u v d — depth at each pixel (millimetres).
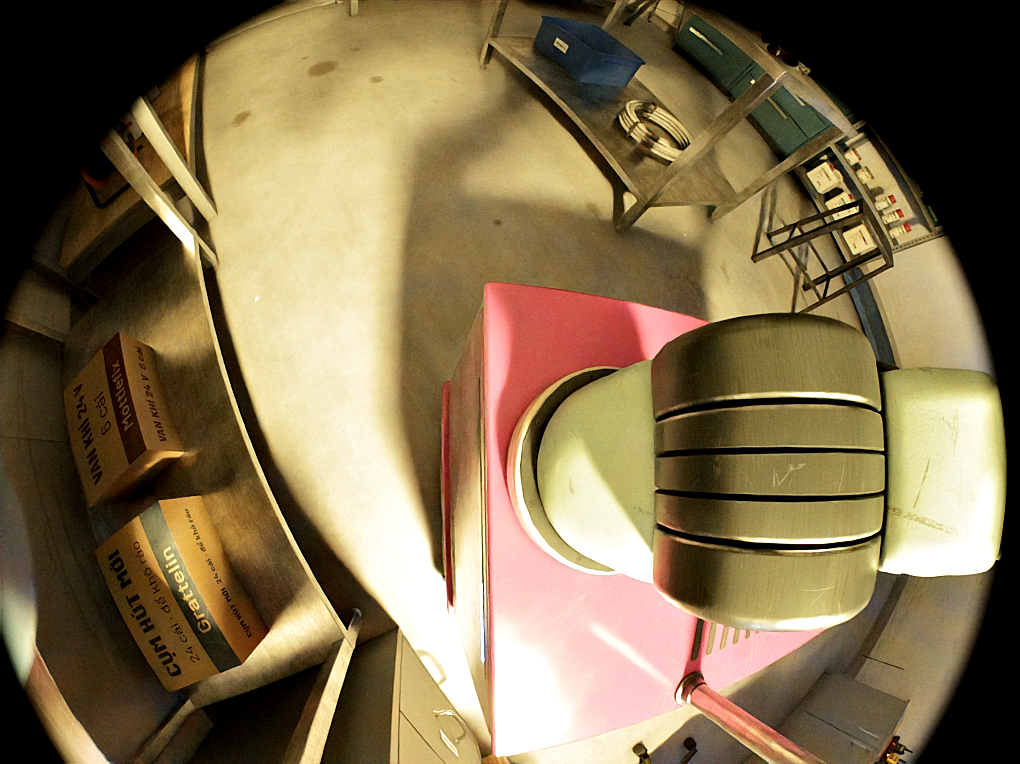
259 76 714
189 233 577
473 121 934
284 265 832
